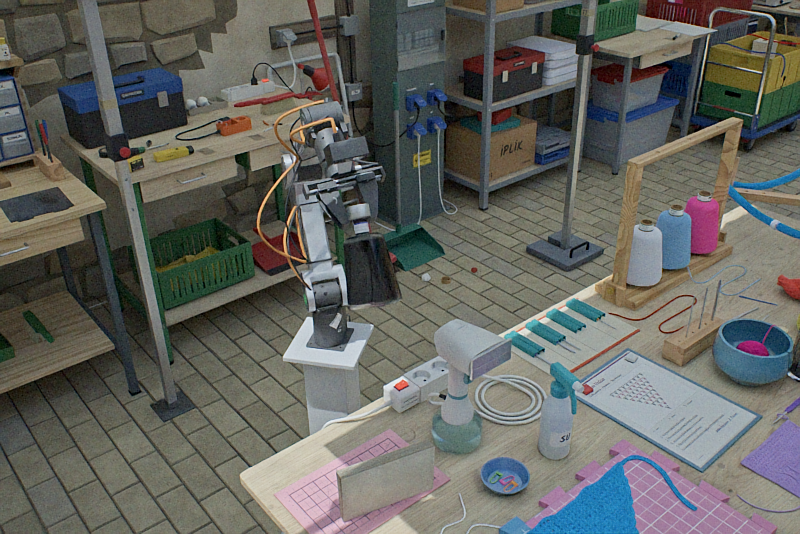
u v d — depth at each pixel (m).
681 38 4.363
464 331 1.381
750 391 1.634
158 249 3.512
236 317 3.290
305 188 1.359
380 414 1.594
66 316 2.964
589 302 1.947
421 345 3.080
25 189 2.556
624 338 1.803
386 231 3.944
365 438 1.533
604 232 3.890
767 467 1.438
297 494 1.404
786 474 1.420
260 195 3.779
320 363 1.703
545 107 4.898
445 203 4.220
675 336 1.730
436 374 1.638
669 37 4.388
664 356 1.737
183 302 3.038
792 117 4.884
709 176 4.473
